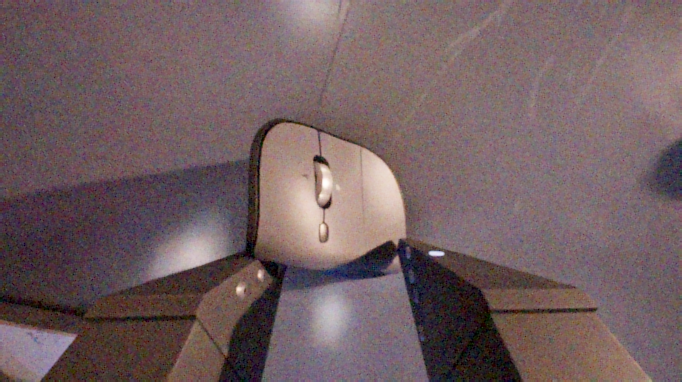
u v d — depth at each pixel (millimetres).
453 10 151
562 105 158
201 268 85
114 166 168
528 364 50
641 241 169
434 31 153
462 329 71
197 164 167
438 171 165
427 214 169
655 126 158
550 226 169
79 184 170
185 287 66
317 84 158
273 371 188
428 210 169
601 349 53
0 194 172
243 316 83
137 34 156
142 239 175
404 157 164
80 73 160
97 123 164
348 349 185
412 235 171
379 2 151
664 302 175
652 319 177
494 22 151
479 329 63
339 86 158
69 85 161
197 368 58
